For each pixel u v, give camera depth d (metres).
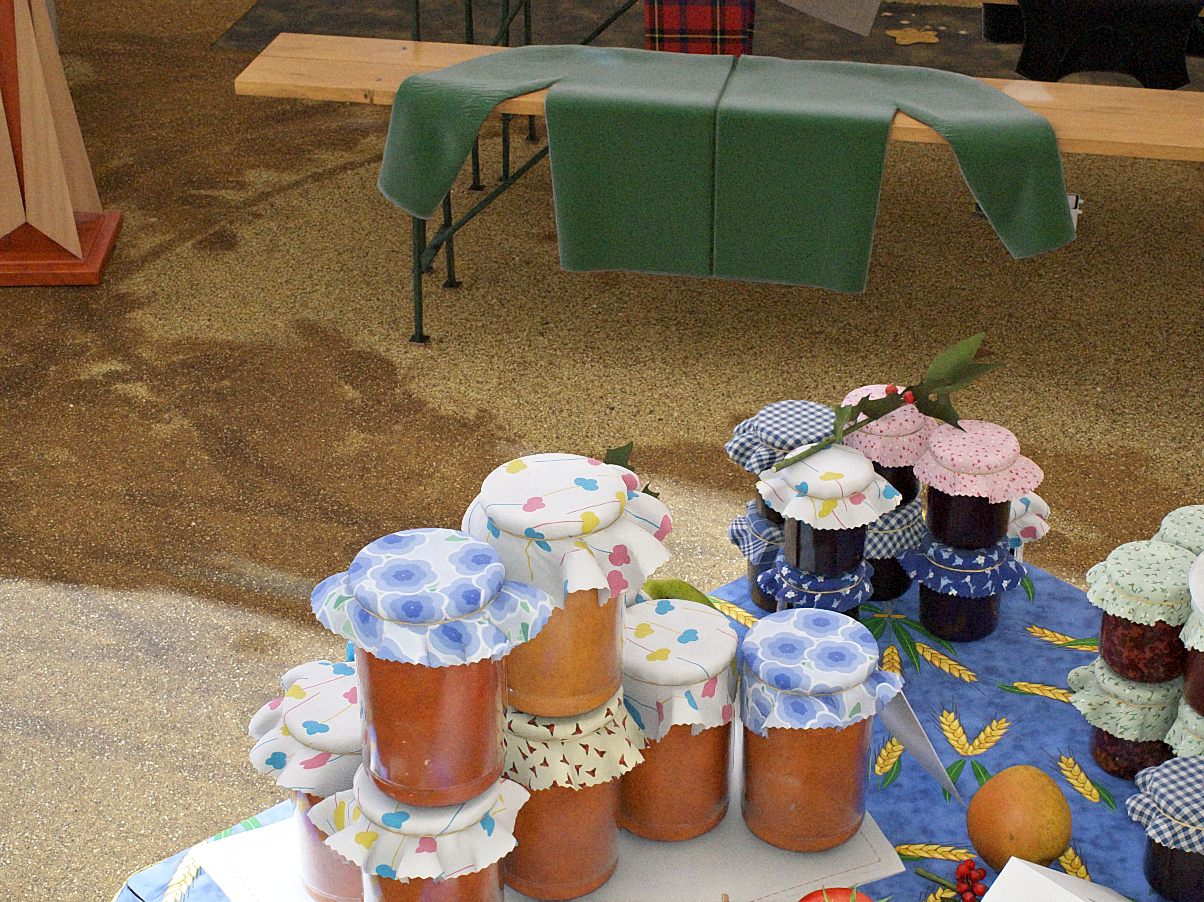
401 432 3.786
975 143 3.654
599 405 3.865
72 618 3.305
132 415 3.841
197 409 3.858
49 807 2.924
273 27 5.566
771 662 1.580
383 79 3.889
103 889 2.785
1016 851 1.591
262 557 3.447
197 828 2.886
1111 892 1.589
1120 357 4.013
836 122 3.705
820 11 4.666
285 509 3.570
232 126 4.994
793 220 3.799
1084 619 1.913
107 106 5.103
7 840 2.867
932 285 4.273
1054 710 1.800
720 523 3.529
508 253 4.406
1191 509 1.726
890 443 1.853
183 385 3.934
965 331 4.105
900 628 1.902
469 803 1.446
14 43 4.158
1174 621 1.641
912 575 1.861
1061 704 1.807
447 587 1.373
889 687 1.578
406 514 3.556
